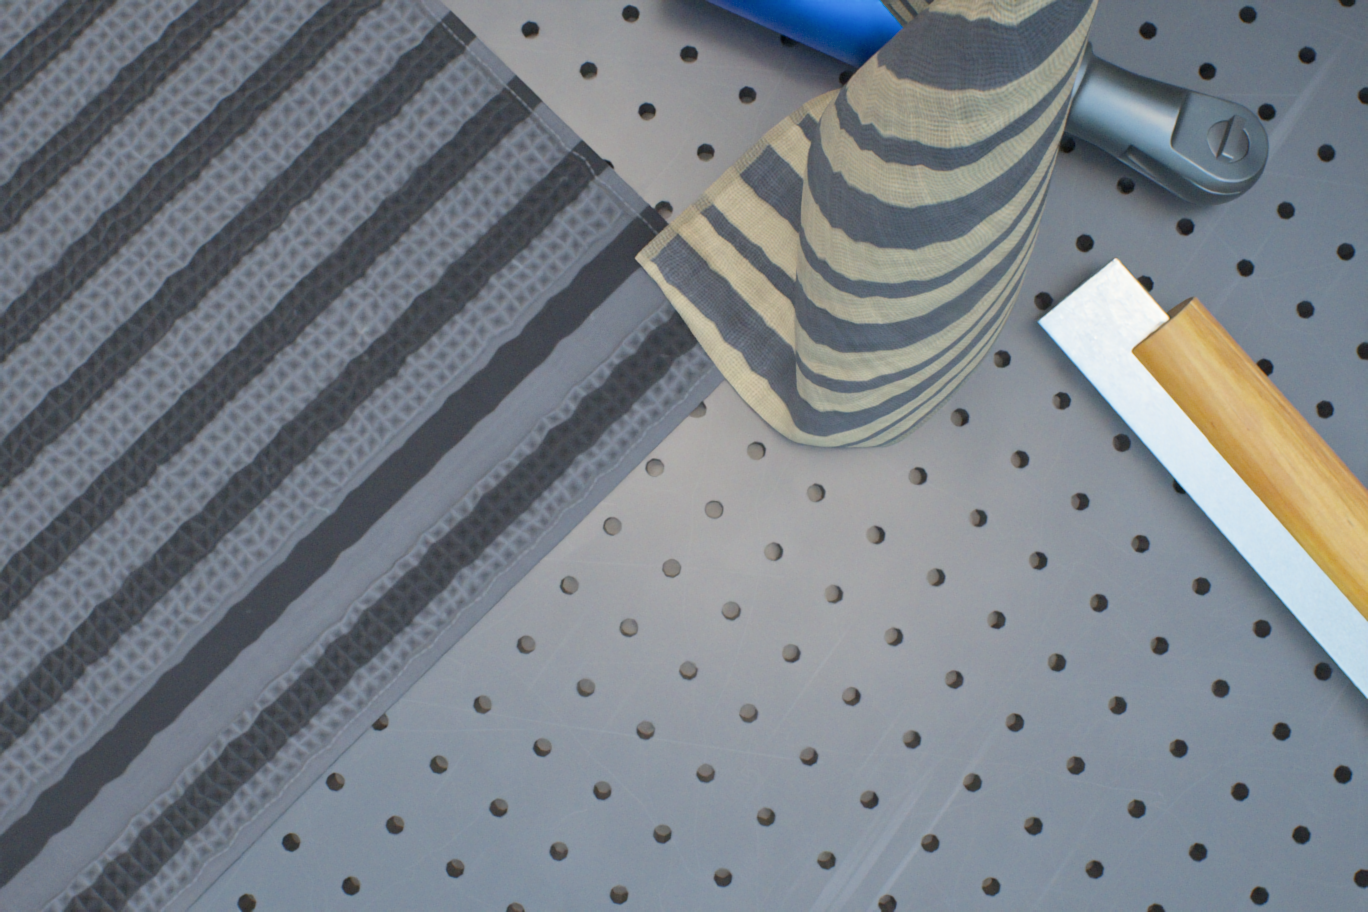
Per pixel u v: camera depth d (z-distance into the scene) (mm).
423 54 476
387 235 472
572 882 462
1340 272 474
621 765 465
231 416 469
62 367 470
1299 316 474
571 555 469
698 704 466
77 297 471
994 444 471
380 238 472
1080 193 476
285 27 476
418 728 465
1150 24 481
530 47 479
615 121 478
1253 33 479
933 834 463
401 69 476
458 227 472
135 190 473
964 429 471
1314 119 478
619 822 464
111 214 473
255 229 472
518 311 471
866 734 465
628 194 473
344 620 465
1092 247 475
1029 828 473
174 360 470
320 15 477
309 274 471
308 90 475
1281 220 476
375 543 466
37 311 471
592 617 468
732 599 468
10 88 475
